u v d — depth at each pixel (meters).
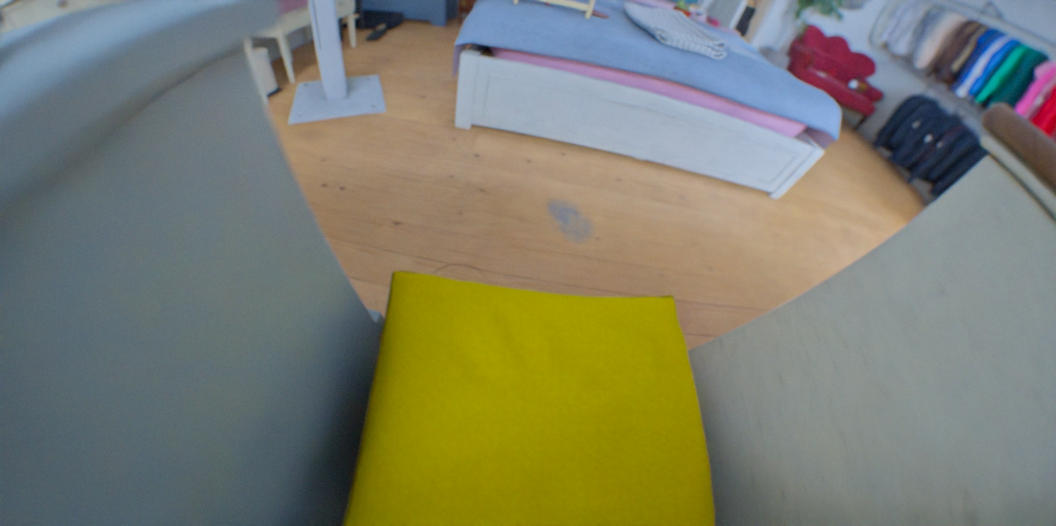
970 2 1.227
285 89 1.453
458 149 1.255
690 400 0.257
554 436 0.223
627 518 0.172
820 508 0.134
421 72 1.737
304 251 0.193
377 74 1.663
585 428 0.229
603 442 0.220
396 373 0.245
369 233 0.912
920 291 0.141
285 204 0.164
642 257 0.991
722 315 0.861
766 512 0.178
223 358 0.122
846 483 0.128
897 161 2.131
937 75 1.584
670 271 0.963
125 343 0.069
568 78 1.123
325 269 0.227
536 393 0.247
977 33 1.095
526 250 0.952
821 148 1.145
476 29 1.008
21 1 0.246
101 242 0.062
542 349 0.279
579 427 0.229
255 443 0.143
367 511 0.169
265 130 0.134
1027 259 0.065
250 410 0.142
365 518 0.165
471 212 1.030
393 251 0.882
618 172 1.300
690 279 0.949
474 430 0.219
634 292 0.891
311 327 0.215
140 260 0.077
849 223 1.357
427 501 0.173
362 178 1.069
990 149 0.094
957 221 0.121
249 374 0.143
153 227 0.082
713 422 0.316
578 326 0.310
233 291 0.129
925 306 0.133
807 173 1.670
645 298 0.367
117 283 0.068
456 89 1.627
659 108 1.150
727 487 0.241
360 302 0.313
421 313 0.291
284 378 0.180
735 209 1.252
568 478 0.195
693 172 1.401
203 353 0.109
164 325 0.088
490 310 0.301
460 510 0.170
